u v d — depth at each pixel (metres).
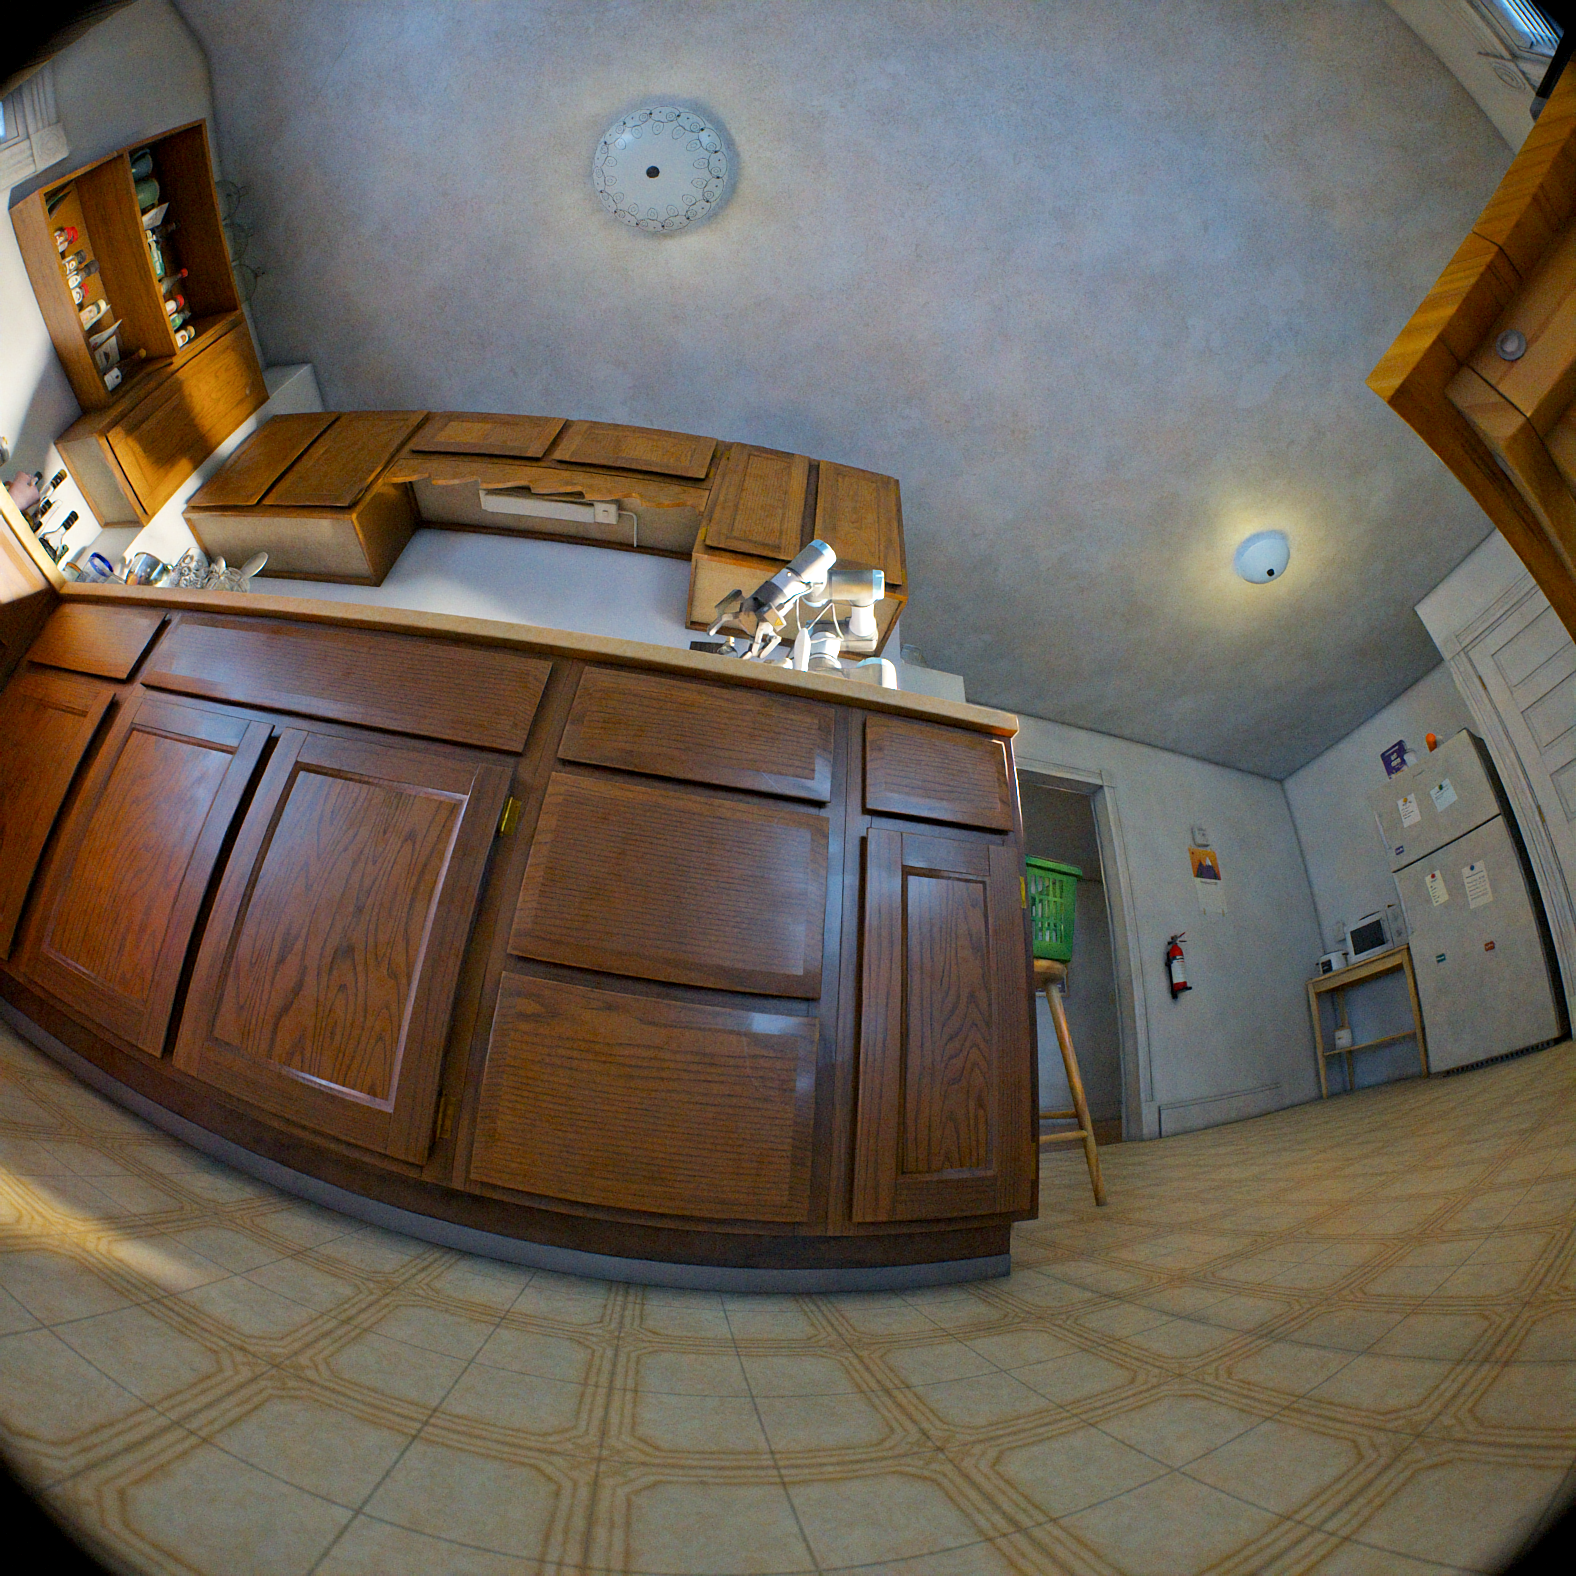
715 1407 0.308
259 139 0.751
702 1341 0.436
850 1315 0.537
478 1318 0.376
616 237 1.418
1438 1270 0.262
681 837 0.795
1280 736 3.463
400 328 1.587
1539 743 1.478
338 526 1.406
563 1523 0.143
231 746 0.677
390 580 1.641
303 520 1.367
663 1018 0.679
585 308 1.636
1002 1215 0.650
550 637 0.897
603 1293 0.525
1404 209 0.723
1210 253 1.229
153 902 0.540
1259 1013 2.904
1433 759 2.140
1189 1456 0.178
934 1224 0.632
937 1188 0.639
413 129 0.947
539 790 0.801
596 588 1.795
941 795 0.921
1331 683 2.923
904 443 2.103
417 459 1.523
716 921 0.752
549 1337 0.380
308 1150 0.541
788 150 1.183
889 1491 0.204
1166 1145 2.053
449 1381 0.254
